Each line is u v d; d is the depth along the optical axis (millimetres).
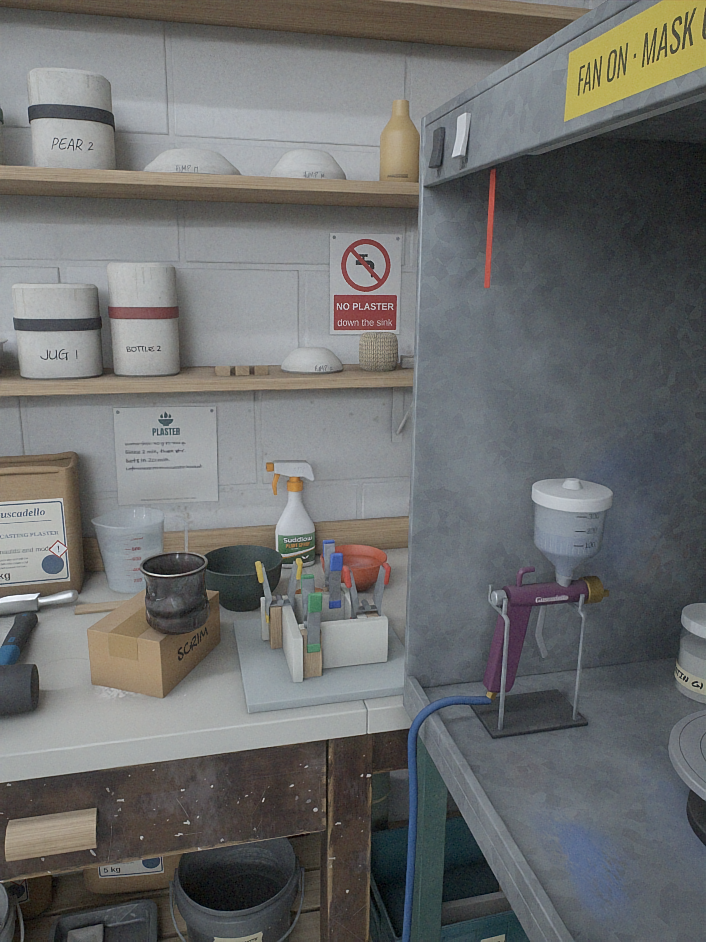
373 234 1477
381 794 1524
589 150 875
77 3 1221
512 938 1291
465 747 880
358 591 1407
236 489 1547
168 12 1258
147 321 1266
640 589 1049
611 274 921
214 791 1014
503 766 846
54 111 1139
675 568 1054
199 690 1068
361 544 1614
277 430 1533
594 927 637
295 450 1552
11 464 1393
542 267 897
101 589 1408
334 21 1293
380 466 1606
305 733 1011
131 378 1276
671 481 1017
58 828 949
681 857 715
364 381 1333
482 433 933
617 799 794
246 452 1530
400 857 1480
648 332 952
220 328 1456
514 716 933
